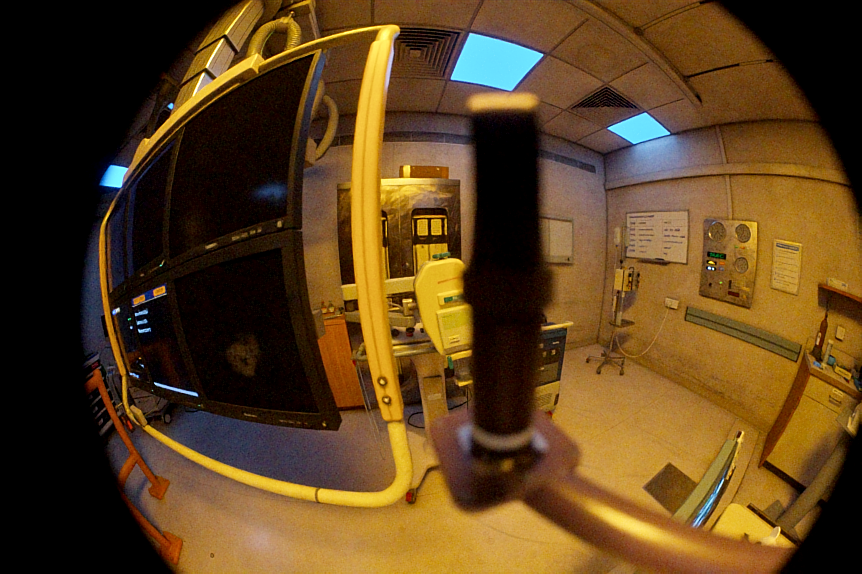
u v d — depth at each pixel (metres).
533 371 0.075
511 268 0.061
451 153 1.927
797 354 0.564
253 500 0.688
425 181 1.503
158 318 0.194
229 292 0.253
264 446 1.164
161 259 0.168
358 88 1.124
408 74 1.095
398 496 0.311
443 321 0.709
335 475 1.122
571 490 0.067
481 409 0.080
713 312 1.493
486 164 0.056
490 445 0.083
